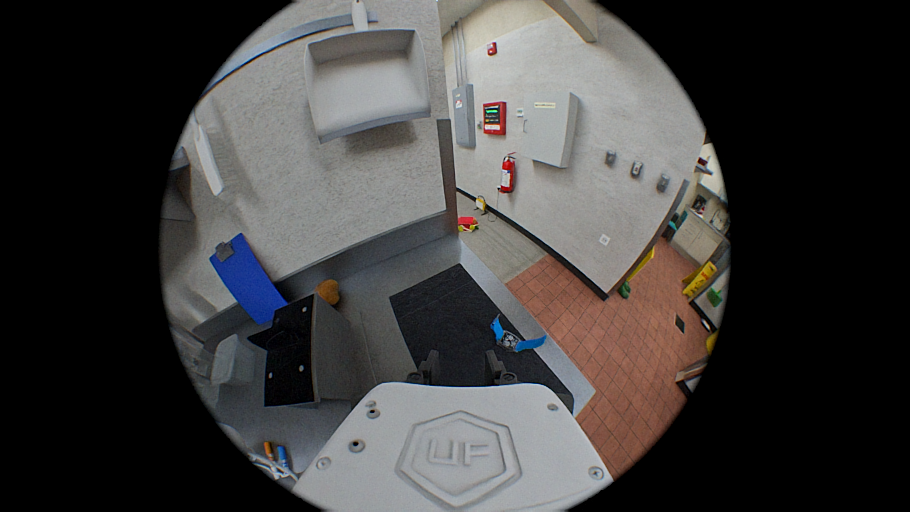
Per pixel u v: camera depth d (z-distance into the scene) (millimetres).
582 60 402
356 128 246
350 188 372
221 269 205
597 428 348
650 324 684
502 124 1394
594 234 1038
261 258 308
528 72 820
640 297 928
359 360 282
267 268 334
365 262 500
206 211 129
